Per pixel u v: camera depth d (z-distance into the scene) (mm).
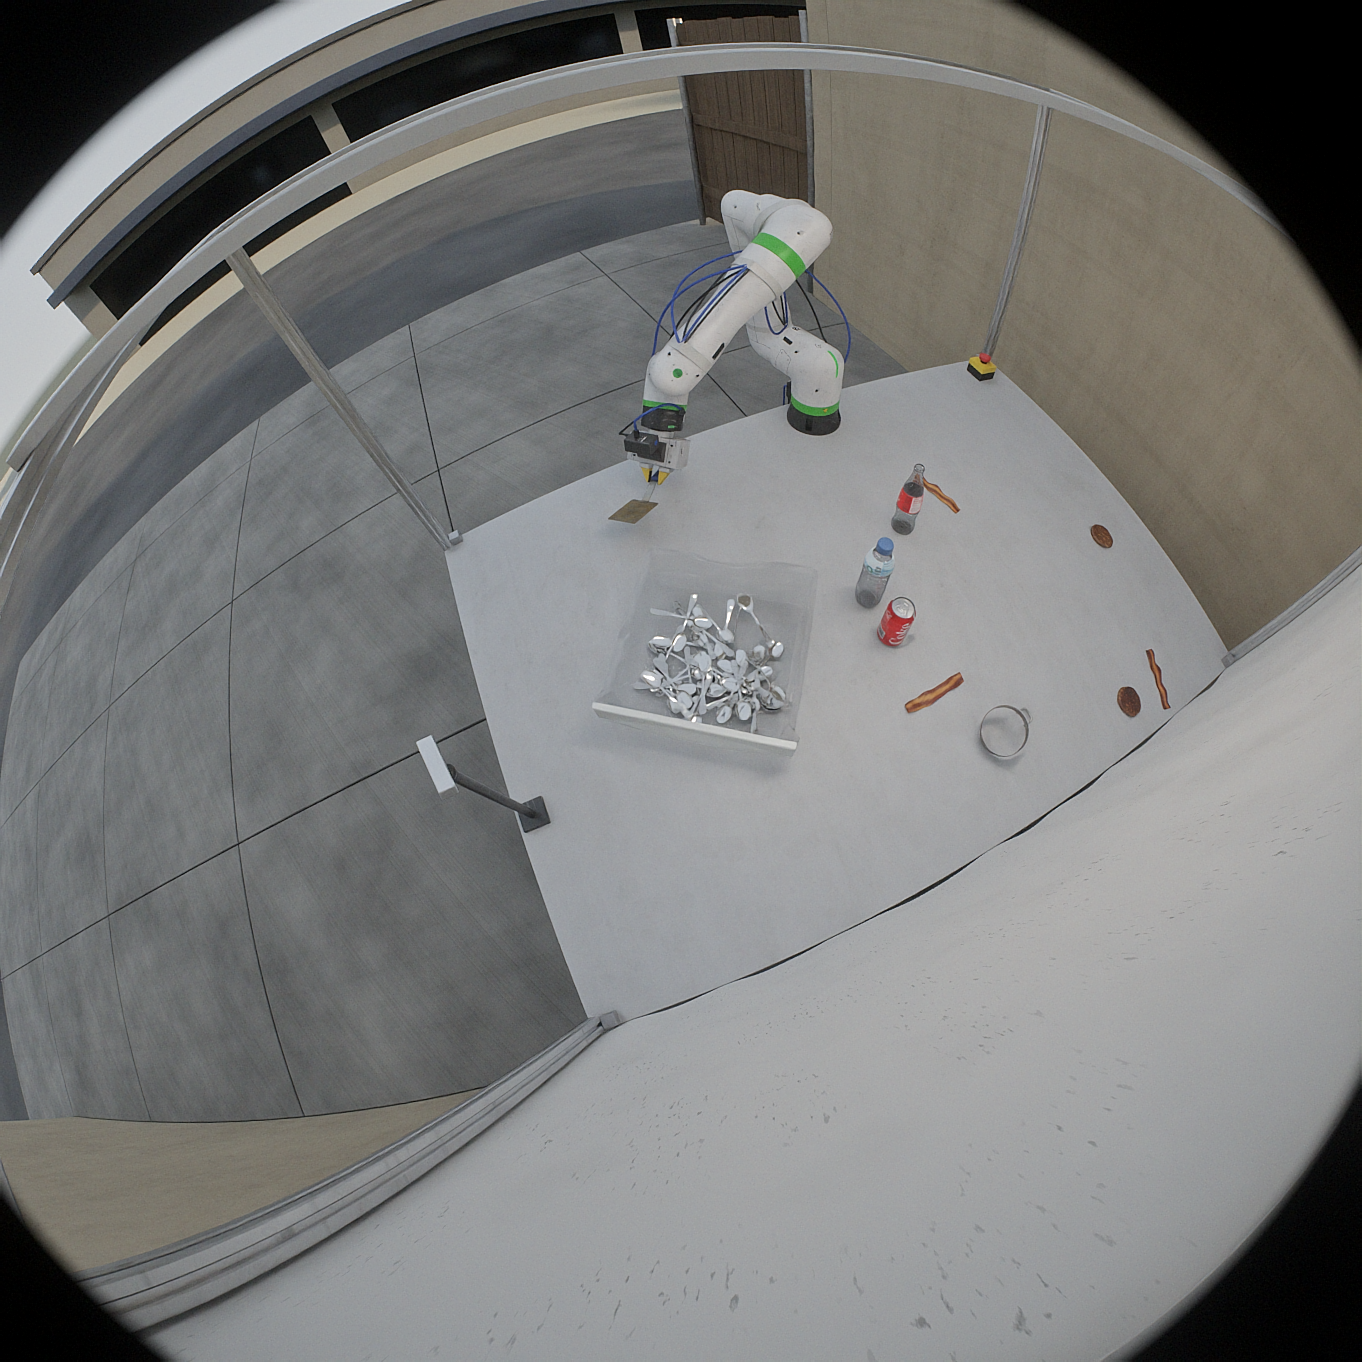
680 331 923
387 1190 272
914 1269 95
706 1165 235
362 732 2095
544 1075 611
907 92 1005
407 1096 1569
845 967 629
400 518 2487
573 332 2836
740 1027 553
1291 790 193
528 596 1285
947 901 715
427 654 2162
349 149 443
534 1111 468
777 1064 377
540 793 1114
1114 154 563
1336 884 91
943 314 1831
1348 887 82
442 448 2625
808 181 1949
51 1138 881
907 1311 77
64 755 2610
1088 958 241
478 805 1902
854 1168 177
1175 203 514
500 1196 260
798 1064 357
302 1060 1657
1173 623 975
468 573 1345
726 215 857
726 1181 208
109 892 2106
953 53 678
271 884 1937
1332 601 449
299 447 3001
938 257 1615
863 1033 357
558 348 2791
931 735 1017
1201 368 825
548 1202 241
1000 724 996
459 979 1699
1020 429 1242
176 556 2953
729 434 1367
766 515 1254
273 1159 924
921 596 1119
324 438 2958
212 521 2968
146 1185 596
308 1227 193
